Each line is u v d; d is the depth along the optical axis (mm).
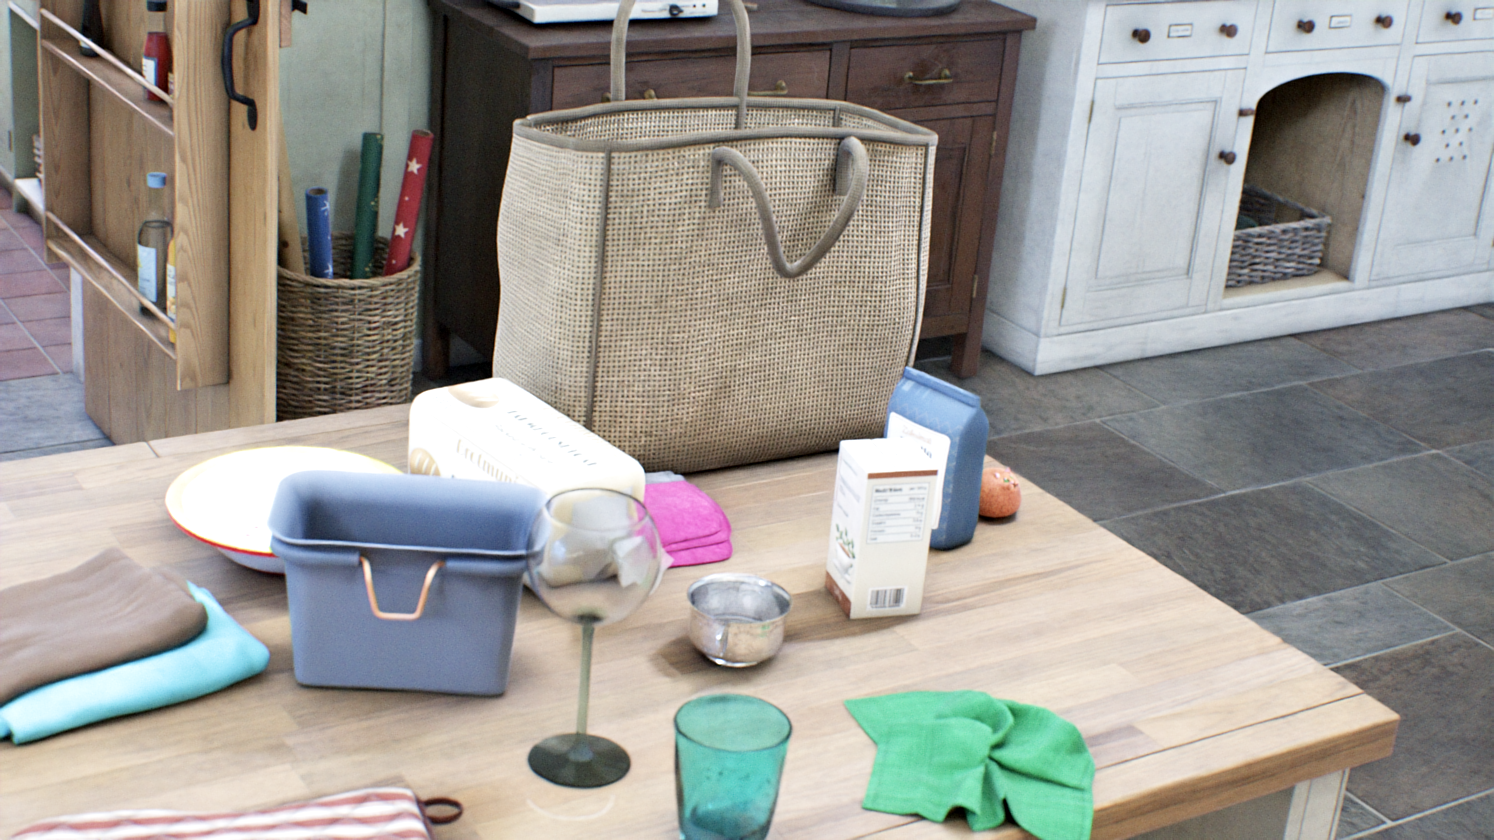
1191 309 5321
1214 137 5151
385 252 4502
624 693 1807
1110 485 4578
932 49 4666
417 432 2042
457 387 2062
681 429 2160
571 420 2021
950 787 1713
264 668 1775
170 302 3737
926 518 1940
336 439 2215
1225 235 5288
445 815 1623
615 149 2025
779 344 2190
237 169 3598
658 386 2131
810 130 2112
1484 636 4089
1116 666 1920
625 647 1877
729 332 2150
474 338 4574
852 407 2264
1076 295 5099
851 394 2256
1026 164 5047
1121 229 5103
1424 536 4479
